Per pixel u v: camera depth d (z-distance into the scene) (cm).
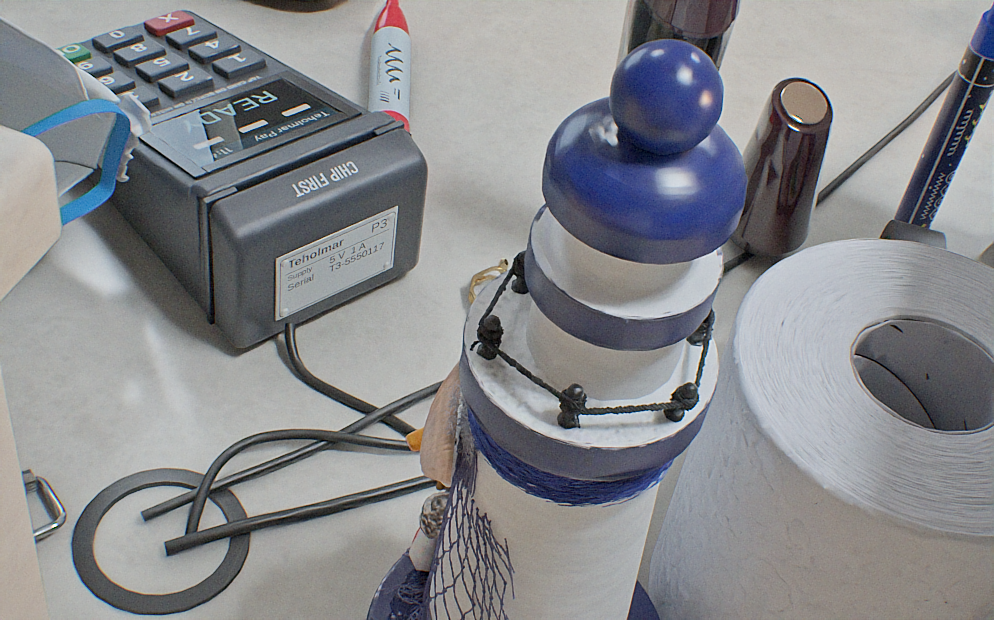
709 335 31.9
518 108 61.4
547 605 35.5
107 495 44.8
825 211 59.2
